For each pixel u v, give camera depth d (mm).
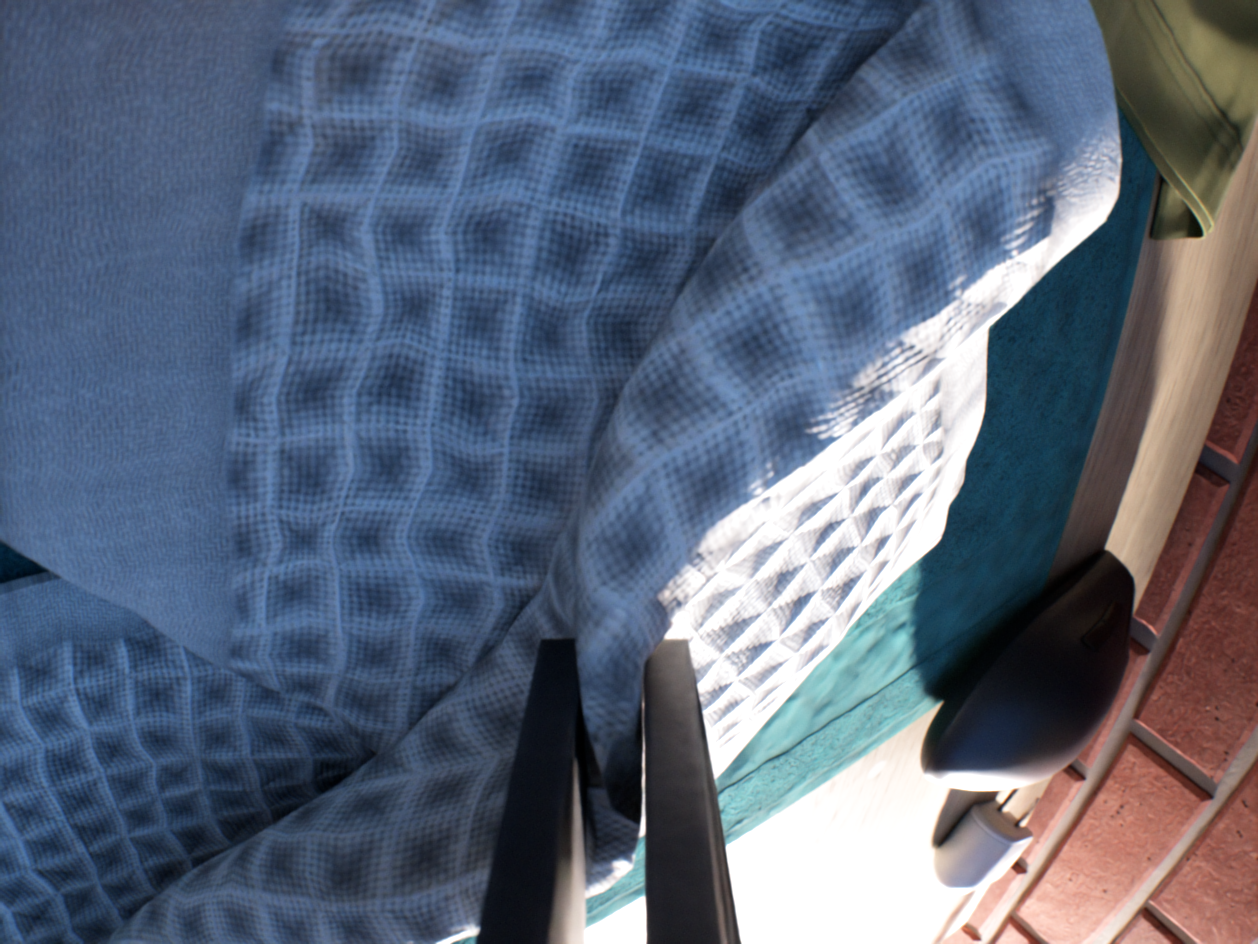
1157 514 359
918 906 475
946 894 504
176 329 71
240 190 67
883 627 237
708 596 103
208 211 66
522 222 85
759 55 81
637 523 76
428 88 70
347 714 108
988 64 68
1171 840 438
